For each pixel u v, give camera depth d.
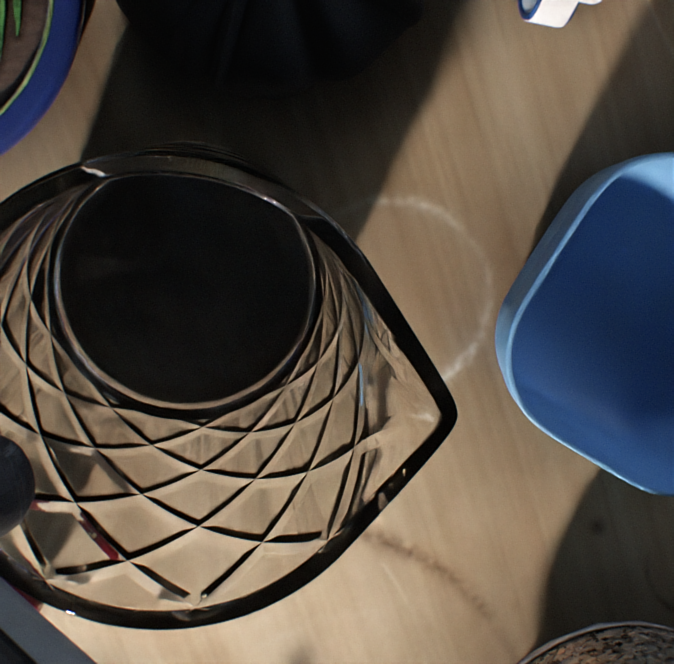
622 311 0.342
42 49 0.292
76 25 0.293
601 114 0.331
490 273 0.339
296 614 0.358
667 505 0.368
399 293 0.336
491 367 0.346
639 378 0.349
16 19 0.291
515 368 0.333
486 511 0.359
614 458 0.327
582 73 0.327
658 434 0.346
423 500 0.355
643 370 0.348
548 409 0.331
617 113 0.332
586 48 0.325
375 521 0.354
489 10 0.319
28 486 0.161
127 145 0.314
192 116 0.314
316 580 0.356
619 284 0.340
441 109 0.324
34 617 0.080
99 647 0.352
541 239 0.318
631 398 0.349
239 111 0.316
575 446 0.308
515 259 0.339
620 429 0.346
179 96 0.313
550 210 0.336
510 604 0.369
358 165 0.325
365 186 0.327
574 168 0.334
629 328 0.344
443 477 0.354
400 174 0.327
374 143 0.324
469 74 0.323
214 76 0.285
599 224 0.334
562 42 0.324
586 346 0.344
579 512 0.364
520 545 0.364
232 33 0.278
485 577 0.365
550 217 0.337
